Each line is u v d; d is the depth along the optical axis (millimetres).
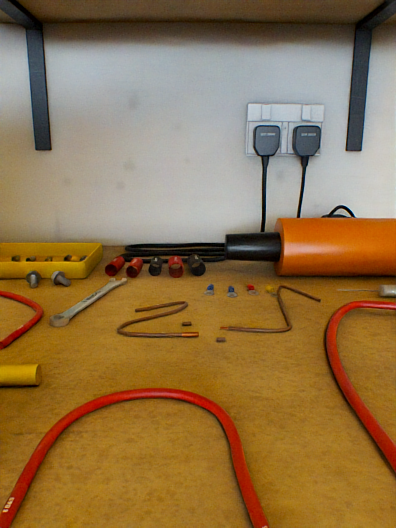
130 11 561
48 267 512
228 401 267
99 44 620
